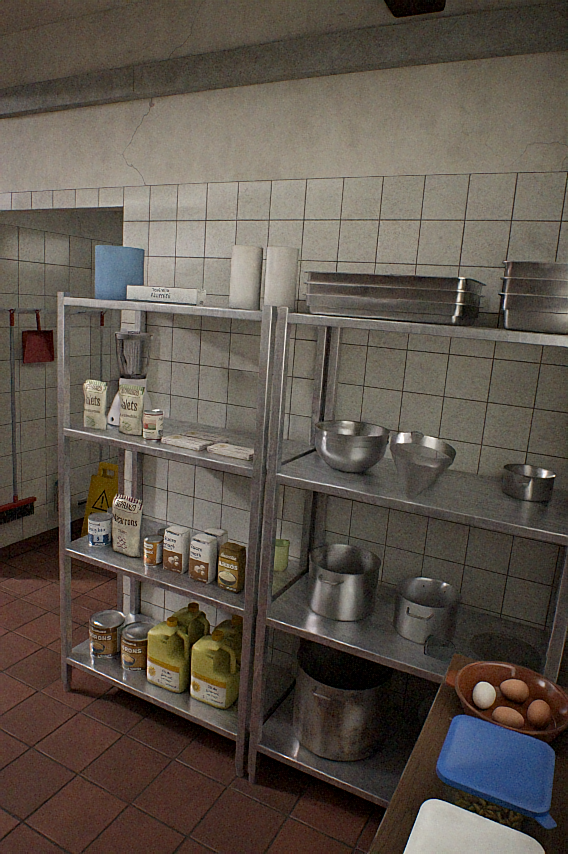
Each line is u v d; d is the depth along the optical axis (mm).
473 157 1946
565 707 1099
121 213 4264
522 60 1834
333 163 2171
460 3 1892
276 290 2063
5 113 2830
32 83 2720
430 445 1688
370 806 2092
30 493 3917
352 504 2338
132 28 2491
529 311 1582
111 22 2537
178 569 2287
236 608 2071
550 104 1817
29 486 3900
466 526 2137
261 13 2213
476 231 1975
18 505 3764
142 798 2056
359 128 2107
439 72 1954
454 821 745
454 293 1661
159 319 2646
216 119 2367
